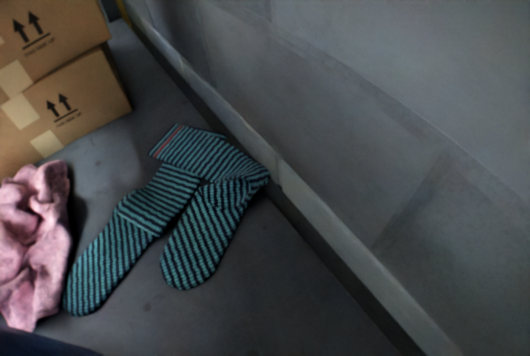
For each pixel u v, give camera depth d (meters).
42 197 0.355
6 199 0.341
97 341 0.277
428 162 0.185
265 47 0.291
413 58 0.152
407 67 0.159
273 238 0.347
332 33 0.198
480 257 0.177
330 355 0.265
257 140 0.471
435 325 0.277
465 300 0.210
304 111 0.294
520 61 0.099
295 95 0.293
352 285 0.436
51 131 0.435
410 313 0.311
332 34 0.199
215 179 0.398
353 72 0.208
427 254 0.233
